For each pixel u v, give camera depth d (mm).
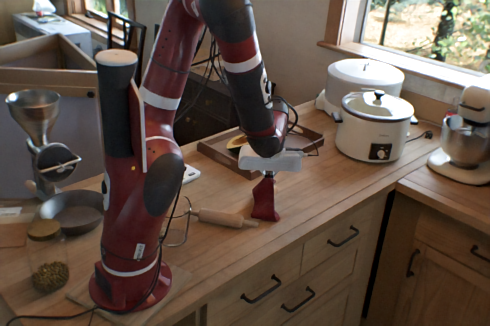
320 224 1625
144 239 1181
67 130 2145
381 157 1930
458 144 1853
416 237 1946
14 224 1535
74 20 4681
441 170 1931
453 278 1894
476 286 1837
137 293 1257
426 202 1827
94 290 1283
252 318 1595
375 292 2216
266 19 2986
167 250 1470
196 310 1403
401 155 2075
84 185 1747
